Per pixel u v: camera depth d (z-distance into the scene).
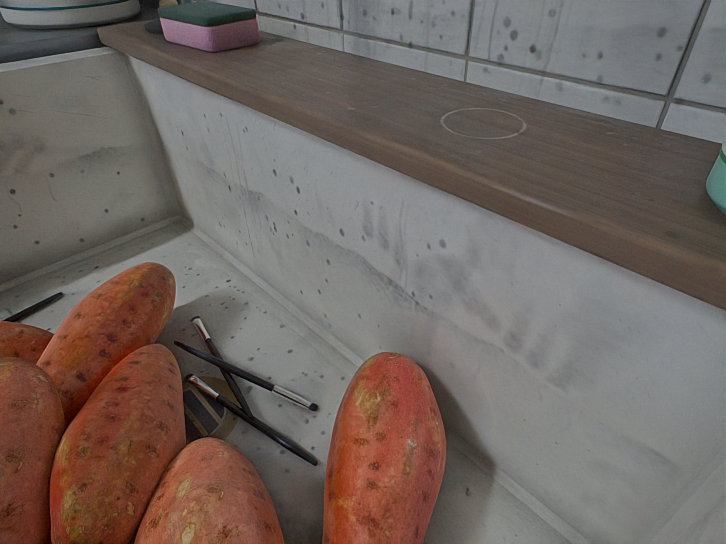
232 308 0.548
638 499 0.285
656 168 0.250
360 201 0.360
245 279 0.590
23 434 0.303
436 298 0.343
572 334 0.267
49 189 0.574
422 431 0.331
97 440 0.312
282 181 0.436
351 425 0.327
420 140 0.285
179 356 0.490
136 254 0.637
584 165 0.254
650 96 0.296
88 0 0.589
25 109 0.525
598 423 0.282
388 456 0.315
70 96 0.549
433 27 0.384
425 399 0.351
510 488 0.373
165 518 0.282
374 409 0.331
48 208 0.582
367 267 0.393
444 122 0.309
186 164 0.598
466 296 0.319
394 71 0.407
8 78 0.503
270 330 0.518
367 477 0.306
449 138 0.287
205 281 0.589
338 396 0.446
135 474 0.306
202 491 0.292
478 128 0.299
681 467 0.253
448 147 0.276
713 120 0.275
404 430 0.327
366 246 0.381
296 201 0.433
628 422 0.266
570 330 0.267
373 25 0.429
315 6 0.474
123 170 0.625
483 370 0.340
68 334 0.411
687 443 0.244
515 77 0.352
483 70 0.369
